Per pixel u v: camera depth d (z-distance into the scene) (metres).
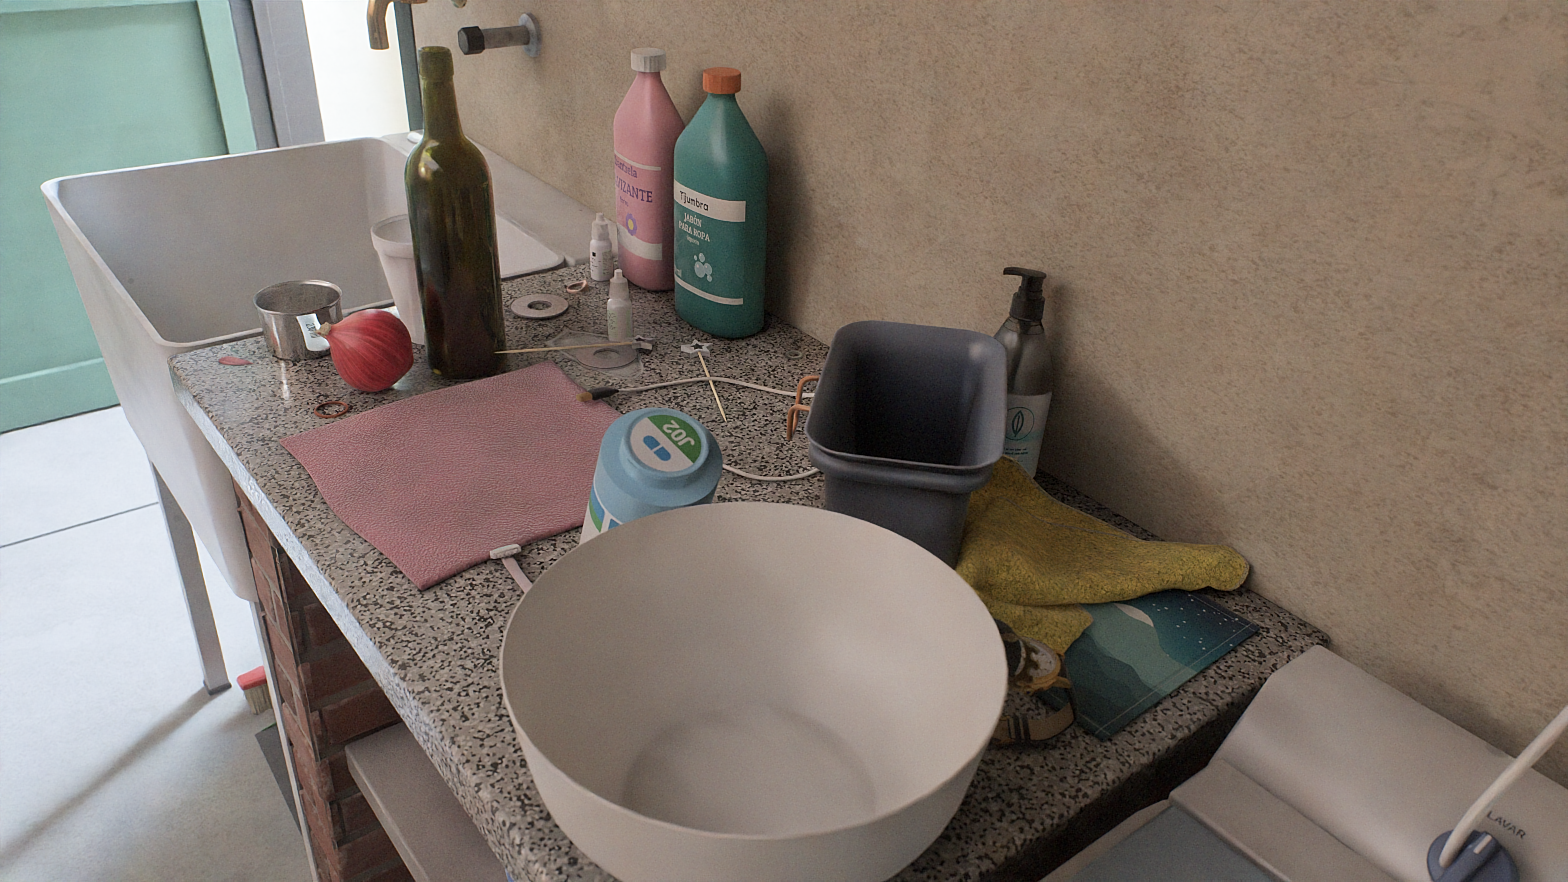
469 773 0.718
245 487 1.025
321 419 1.068
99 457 2.591
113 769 1.840
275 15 2.679
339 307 1.173
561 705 0.701
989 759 0.743
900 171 1.087
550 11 1.515
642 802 0.698
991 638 0.665
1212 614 0.873
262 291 1.176
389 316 1.092
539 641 0.685
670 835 0.538
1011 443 0.979
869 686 0.752
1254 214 0.822
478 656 0.805
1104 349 0.958
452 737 0.740
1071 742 0.758
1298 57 0.768
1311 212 0.789
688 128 1.183
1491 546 0.759
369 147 1.790
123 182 1.614
